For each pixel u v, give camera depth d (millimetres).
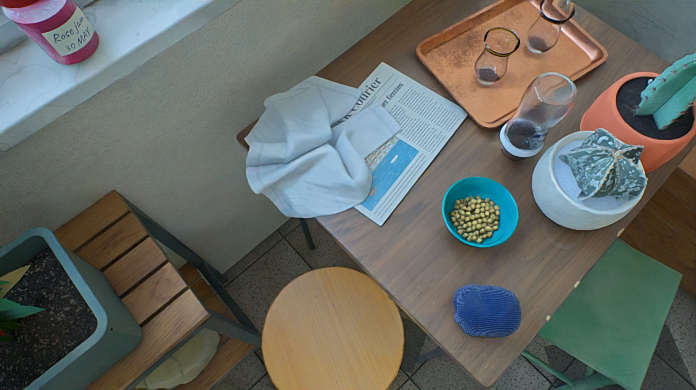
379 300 952
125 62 552
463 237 696
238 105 876
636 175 591
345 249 713
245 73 823
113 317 591
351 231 721
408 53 866
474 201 712
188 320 689
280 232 1484
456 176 758
